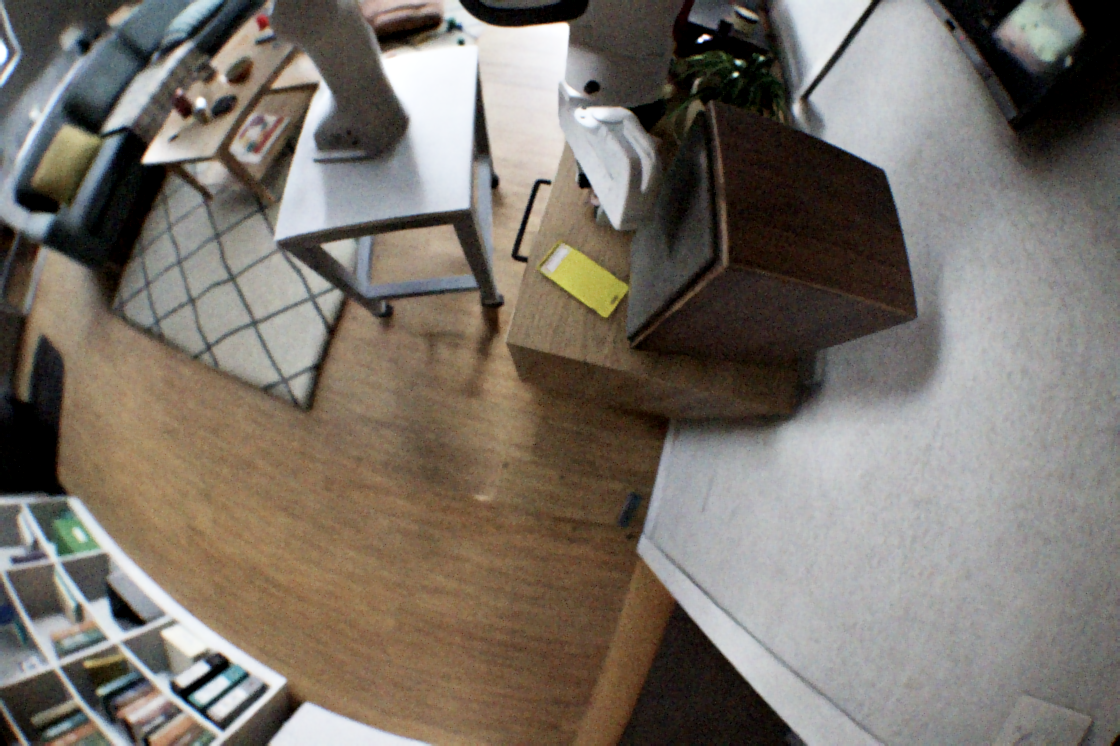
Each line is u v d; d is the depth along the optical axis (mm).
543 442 1096
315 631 915
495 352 1136
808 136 271
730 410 635
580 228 551
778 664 337
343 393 1083
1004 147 165
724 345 437
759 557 507
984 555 153
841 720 195
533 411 1111
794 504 472
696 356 515
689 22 536
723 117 265
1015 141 147
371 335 1122
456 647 952
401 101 580
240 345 1073
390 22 1274
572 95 321
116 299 1051
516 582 1011
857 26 377
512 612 990
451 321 1145
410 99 633
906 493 278
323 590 953
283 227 568
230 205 1172
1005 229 184
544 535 1044
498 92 1333
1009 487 152
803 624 348
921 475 264
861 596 281
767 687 329
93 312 1033
